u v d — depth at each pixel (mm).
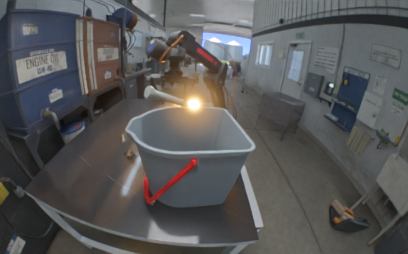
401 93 535
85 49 1062
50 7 741
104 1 1684
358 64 1241
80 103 1166
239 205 482
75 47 914
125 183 531
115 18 1951
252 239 364
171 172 361
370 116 1084
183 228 398
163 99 379
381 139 824
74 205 390
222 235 381
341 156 1737
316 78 2291
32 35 430
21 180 489
